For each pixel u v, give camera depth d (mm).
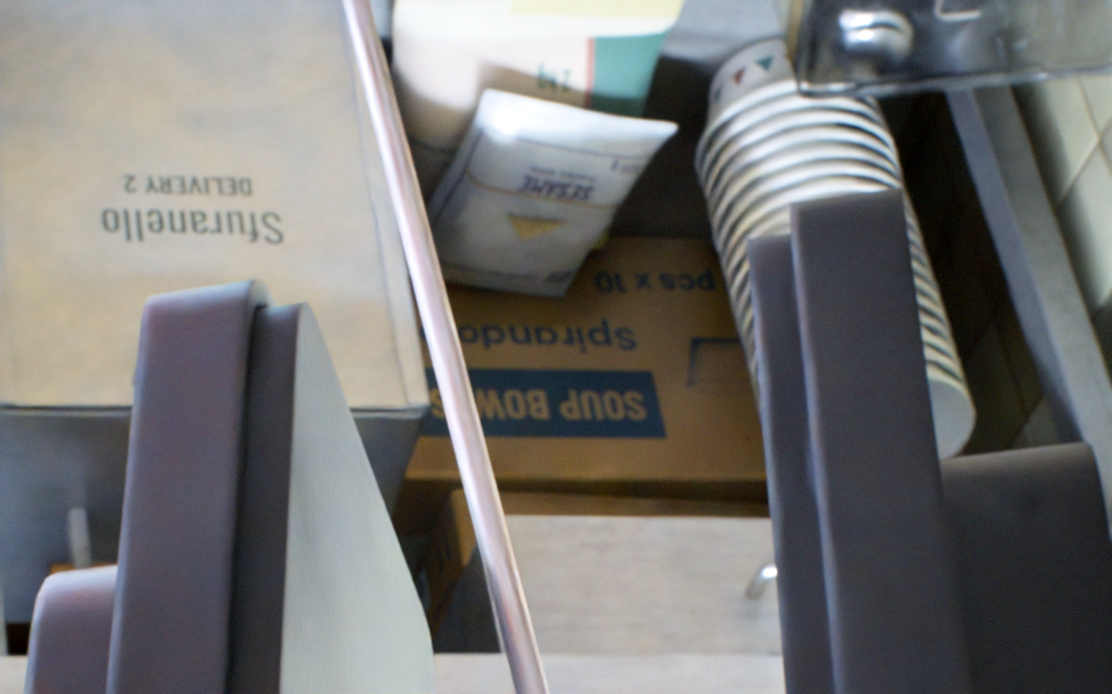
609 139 1911
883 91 1780
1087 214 1886
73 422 1646
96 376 1648
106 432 1660
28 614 1827
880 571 103
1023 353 1986
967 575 112
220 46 1815
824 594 105
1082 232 1894
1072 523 112
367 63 152
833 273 112
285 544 112
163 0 1826
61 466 1684
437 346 140
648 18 1917
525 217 1948
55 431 1652
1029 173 1882
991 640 110
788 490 108
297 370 118
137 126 1761
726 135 1954
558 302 2126
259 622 110
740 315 1923
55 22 1795
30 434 1651
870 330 110
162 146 1757
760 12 1970
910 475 106
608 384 2093
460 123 1910
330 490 122
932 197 2131
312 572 117
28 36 1784
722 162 1953
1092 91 1874
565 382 2085
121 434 1664
